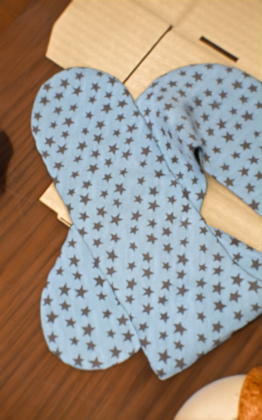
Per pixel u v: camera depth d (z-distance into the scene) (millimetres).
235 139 501
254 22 536
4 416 448
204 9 541
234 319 445
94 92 517
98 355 456
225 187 492
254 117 507
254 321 463
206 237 470
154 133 501
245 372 452
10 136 513
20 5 1571
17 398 451
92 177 494
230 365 454
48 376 455
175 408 446
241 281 447
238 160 496
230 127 505
